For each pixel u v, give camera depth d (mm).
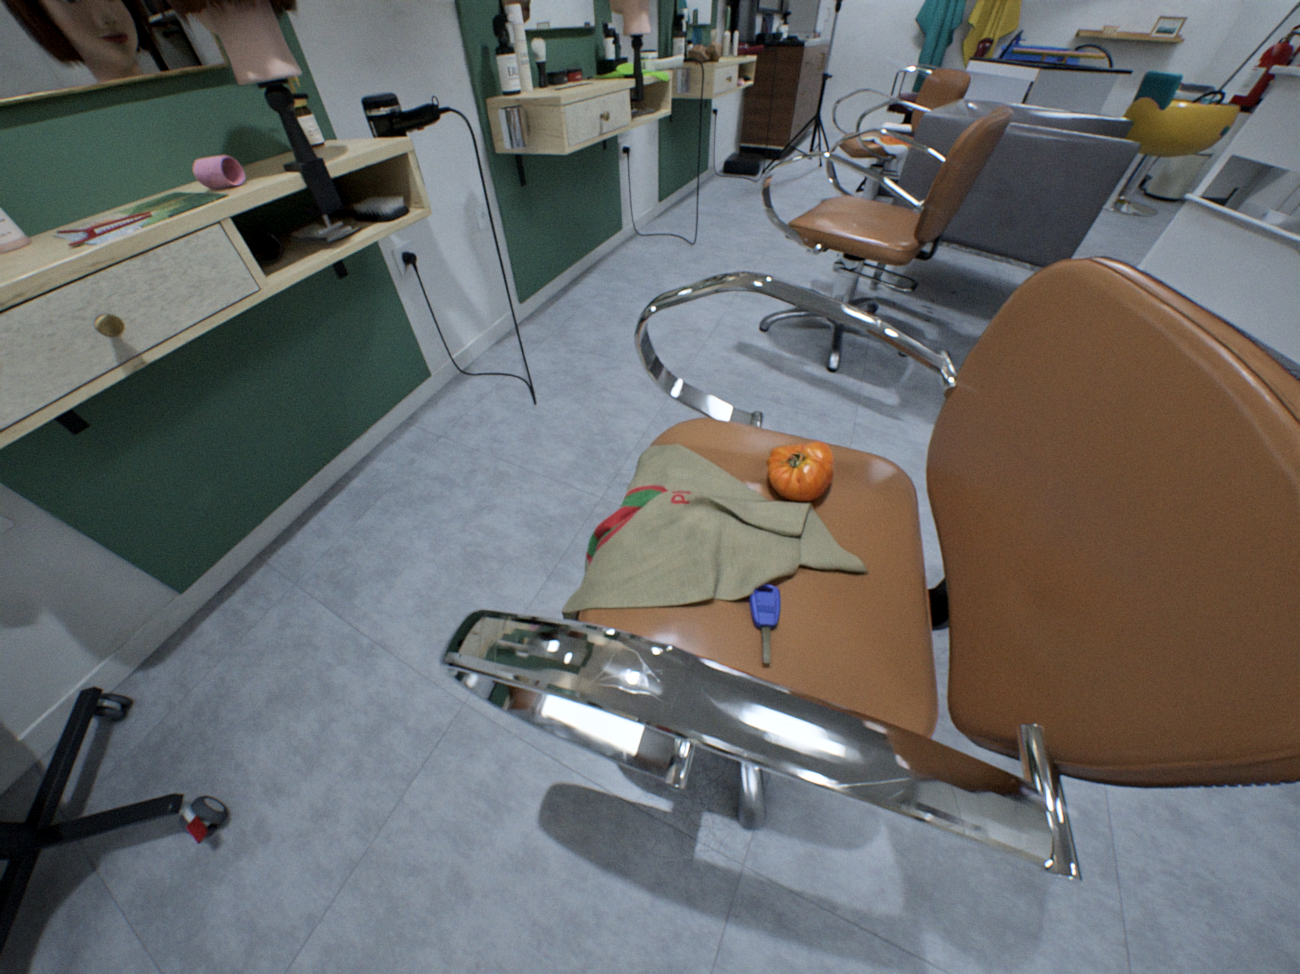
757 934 610
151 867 675
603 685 257
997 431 464
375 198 941
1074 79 1844
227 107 774
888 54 4019
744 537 556
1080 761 251
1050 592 333
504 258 1687
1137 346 322
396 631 981
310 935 620
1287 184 2202
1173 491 262
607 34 1609
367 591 1053
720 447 689
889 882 639
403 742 821
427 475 1310
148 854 688
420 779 776
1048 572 344
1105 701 249
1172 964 536
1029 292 445
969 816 236
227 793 756
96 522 789
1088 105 1921
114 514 813
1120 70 1808
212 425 941
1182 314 298
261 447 1060
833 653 468
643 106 1875
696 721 245
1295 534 192
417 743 820
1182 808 658
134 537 856
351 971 592
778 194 3033
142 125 677
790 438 702
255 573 1096
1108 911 584
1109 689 250
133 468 823
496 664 298
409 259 1271
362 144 858
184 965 591
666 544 567
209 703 871
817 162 3706
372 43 982
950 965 565
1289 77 522
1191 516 245
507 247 1674
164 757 797
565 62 1569
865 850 671
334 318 1136
